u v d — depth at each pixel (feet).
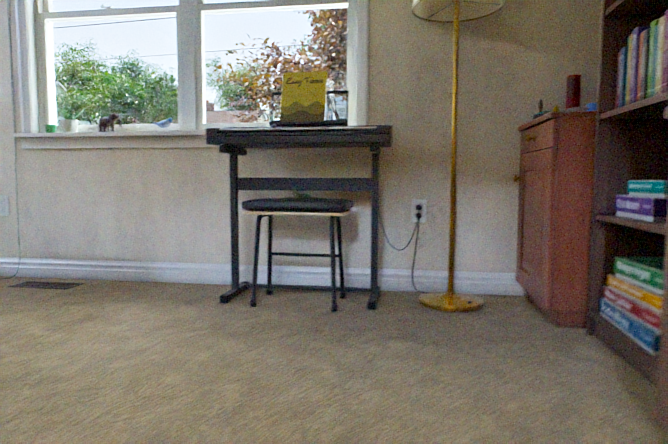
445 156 7.513
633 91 4.864
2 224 8.805
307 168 7.861
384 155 7.655
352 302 7.029
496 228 7.484
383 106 7.596
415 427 3.508
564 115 5.616
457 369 4.574
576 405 3.854
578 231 5.695
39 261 8.717
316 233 7.925
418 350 5.077
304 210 6.527
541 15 7.140
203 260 8.265
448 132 7.477
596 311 5.548
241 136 6.715
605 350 5.091
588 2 7.030
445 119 7.468
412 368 4.596
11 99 8.574
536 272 6.309
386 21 7.485
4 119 8.627
